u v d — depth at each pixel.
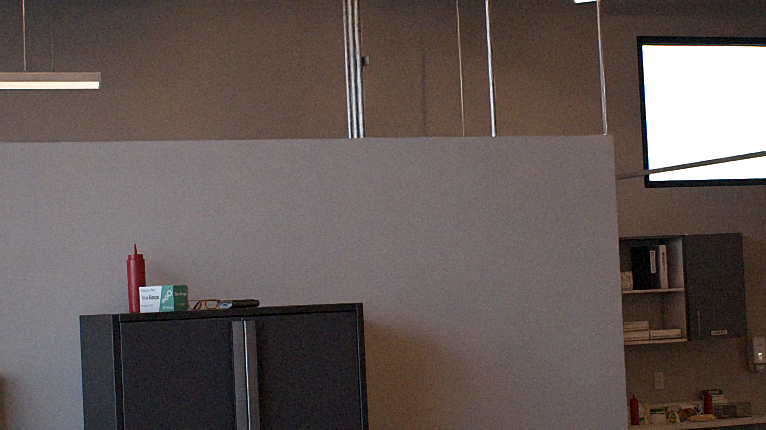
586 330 6.168
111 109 11.255
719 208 12.791
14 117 11.034
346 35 8.490
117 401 5.123
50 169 5.539
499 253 6.067
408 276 5.944
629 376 12.454
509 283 6.074
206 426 5.212
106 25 11.274
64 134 11.139
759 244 12.893
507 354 6.056
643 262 12.299
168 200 5.667
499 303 6.056
